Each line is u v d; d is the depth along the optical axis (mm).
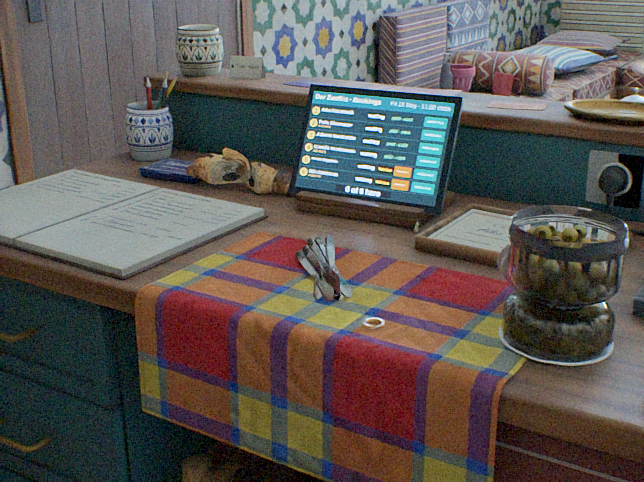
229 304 1026
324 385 949
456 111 1280
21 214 1313
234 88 1601
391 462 930
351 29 3576
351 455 957
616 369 878
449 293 1055
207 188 1472
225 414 1043
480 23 4354
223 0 2887
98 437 1260
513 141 1357
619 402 819
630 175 1276
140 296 1068
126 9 2536
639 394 832
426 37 3888
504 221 1255
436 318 989
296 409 981
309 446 986
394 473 932
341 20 3501
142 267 1134
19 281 1243
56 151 2410
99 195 1398
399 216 1278
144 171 1536
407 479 925
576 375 867
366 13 3654
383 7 3763
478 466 872
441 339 940
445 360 891
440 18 3975
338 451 966
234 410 1033
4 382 1336
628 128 1255
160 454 1321
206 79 1661
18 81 2247
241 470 1516
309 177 1367
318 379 951
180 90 1671
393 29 3682
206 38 1669
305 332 958
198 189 1468
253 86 1589
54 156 2407
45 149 2377
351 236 1247
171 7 2689
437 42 3988
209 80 1651
